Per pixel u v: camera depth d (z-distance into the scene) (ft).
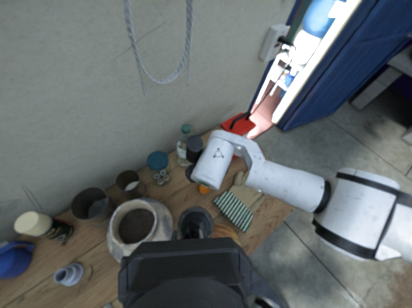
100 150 1.820
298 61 5.538
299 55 5.401
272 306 2.217
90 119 1.493
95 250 1.857
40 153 1.436
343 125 7.418
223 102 2.669
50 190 1.792
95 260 1.812
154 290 0.328
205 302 0.287
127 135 1.906
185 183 2.360
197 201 2.253
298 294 4.155
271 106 7.510
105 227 1.979
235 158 2.609
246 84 2.706
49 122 1.303
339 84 5.629
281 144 6.482
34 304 1.593
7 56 0.928
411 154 6.997
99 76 1.287
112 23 1.106
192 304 0.276
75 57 1.115
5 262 1.518
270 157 6.119
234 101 2.864
